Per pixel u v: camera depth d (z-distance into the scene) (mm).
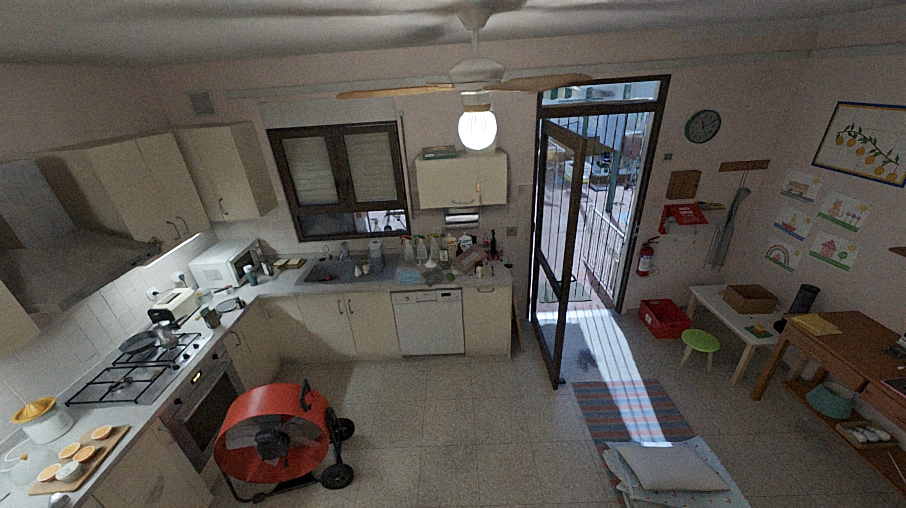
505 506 2130
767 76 2629
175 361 2164
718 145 2868
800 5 1726
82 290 1652
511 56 2572
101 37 1235
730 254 3348
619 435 2484
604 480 2227
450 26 1590
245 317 2703
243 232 3243
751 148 2879
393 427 2660
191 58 2229
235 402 2124
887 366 1917
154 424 1871
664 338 3319
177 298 2494
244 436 2065
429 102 2720
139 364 2160
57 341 1934
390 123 2816
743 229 3224
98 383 1990
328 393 2990
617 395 2782
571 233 2190
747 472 2215
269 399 2052
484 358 3240
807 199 2633
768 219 2975
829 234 2491
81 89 2138
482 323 3013
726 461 2283
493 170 2635
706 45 2534
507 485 2237
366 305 2923
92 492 1512
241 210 2788
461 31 1809
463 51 2557
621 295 3586
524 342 3396
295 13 1058
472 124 1315
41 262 1615
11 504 1456
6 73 1781
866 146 2237
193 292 2619
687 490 1956
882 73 2135
